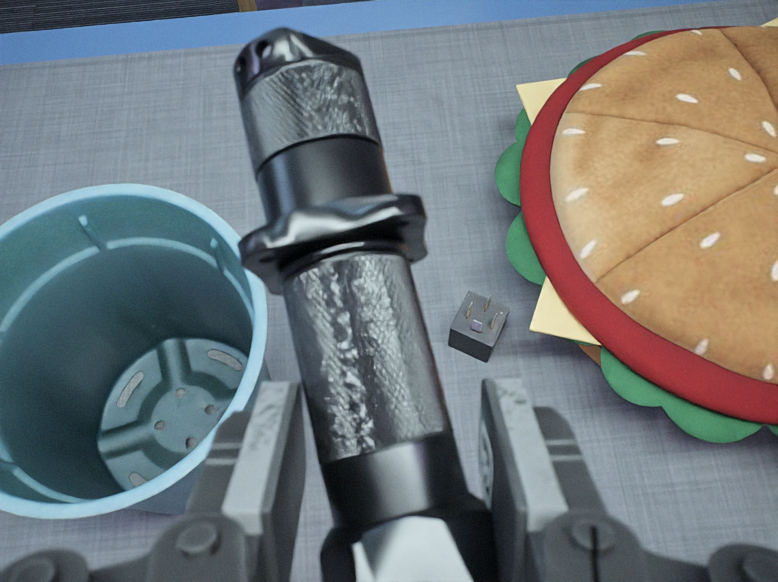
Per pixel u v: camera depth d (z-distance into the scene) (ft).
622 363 1.321
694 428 1.273
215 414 1.507
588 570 0.270
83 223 1.199
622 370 1.317
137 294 1.410
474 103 1.859
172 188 1.786
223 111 1.885
